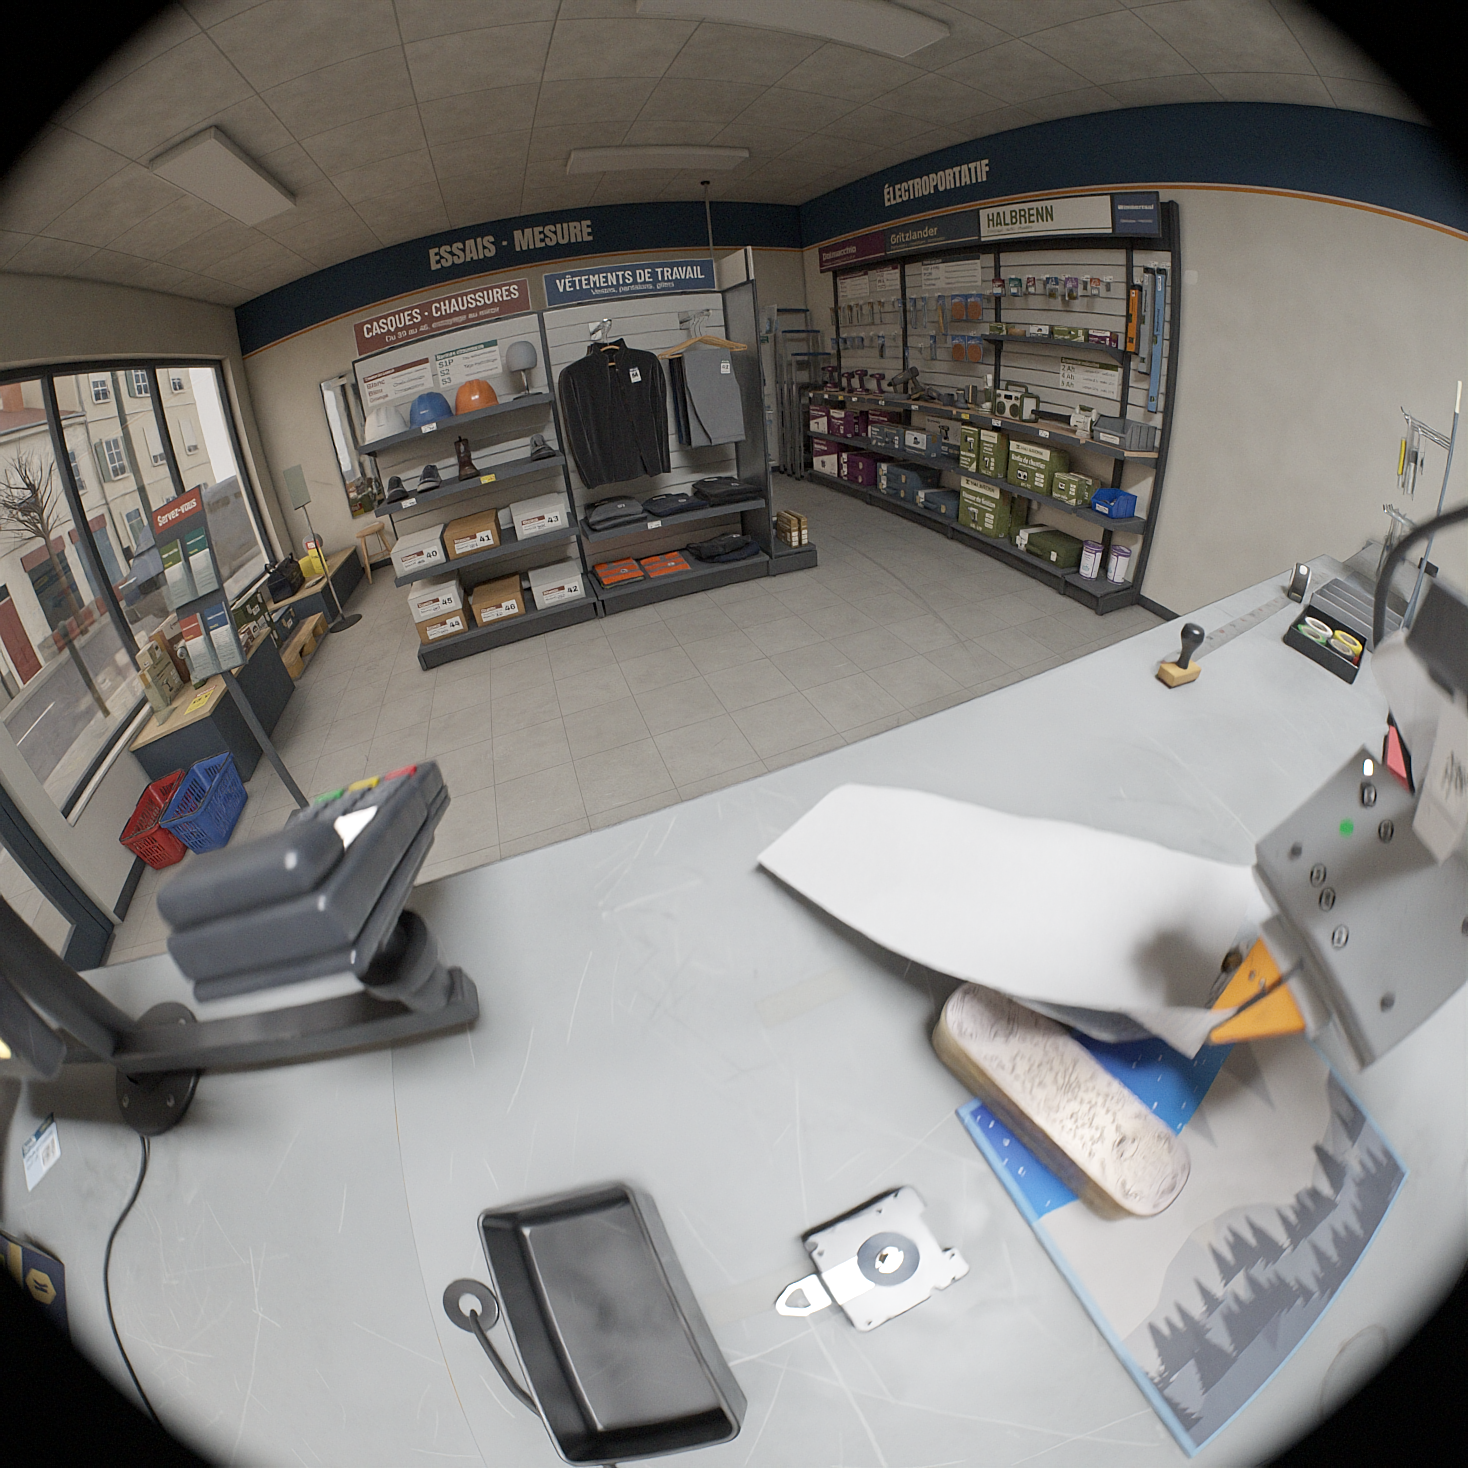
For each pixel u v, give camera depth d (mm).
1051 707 477
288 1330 89
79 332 834
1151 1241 129
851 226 3441
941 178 2416
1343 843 130
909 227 2733
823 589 2917
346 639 3108
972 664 2223
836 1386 110
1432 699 95
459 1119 224
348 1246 148
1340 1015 103
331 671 2746
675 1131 226
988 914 269
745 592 2953
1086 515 2378
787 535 3109
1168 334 1734
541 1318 133
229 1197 144
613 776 1835
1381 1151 90
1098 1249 137
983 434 2868
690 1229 183
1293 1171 119
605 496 2861
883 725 1942
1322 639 517
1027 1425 70
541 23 801
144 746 1578
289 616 3019
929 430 3555
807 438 5407
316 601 3280
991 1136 201
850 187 3182
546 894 356
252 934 113
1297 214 752
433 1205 180
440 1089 238
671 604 2905
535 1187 197
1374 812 121
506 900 352
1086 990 207
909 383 3731
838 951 308
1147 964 233
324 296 2833
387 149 1399
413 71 846
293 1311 101
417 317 1925
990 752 436
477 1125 223
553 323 2222
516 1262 152
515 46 914
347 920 129
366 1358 94
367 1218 165
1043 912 267
